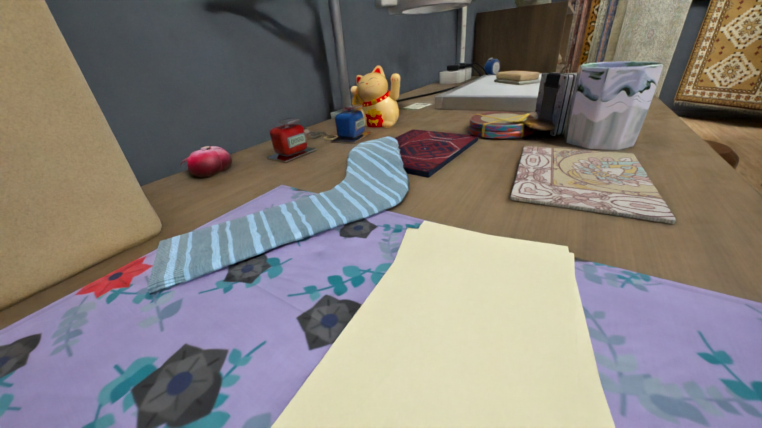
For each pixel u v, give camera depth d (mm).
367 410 120
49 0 324
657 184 274
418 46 1091
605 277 176
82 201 221
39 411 133
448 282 180
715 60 2945
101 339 168
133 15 390
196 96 478
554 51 1451
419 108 706
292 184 354
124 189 241
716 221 215
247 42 533
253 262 222
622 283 171
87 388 141
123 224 246
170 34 430
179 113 462
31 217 199
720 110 3253
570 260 187
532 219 241
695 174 285
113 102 391
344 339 151
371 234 241
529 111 580
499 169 339
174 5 427
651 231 212
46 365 155
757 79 2686
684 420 108
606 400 117
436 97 673
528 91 628
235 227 258
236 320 173
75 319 184
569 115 396
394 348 142
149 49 412
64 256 218
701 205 236
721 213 224
